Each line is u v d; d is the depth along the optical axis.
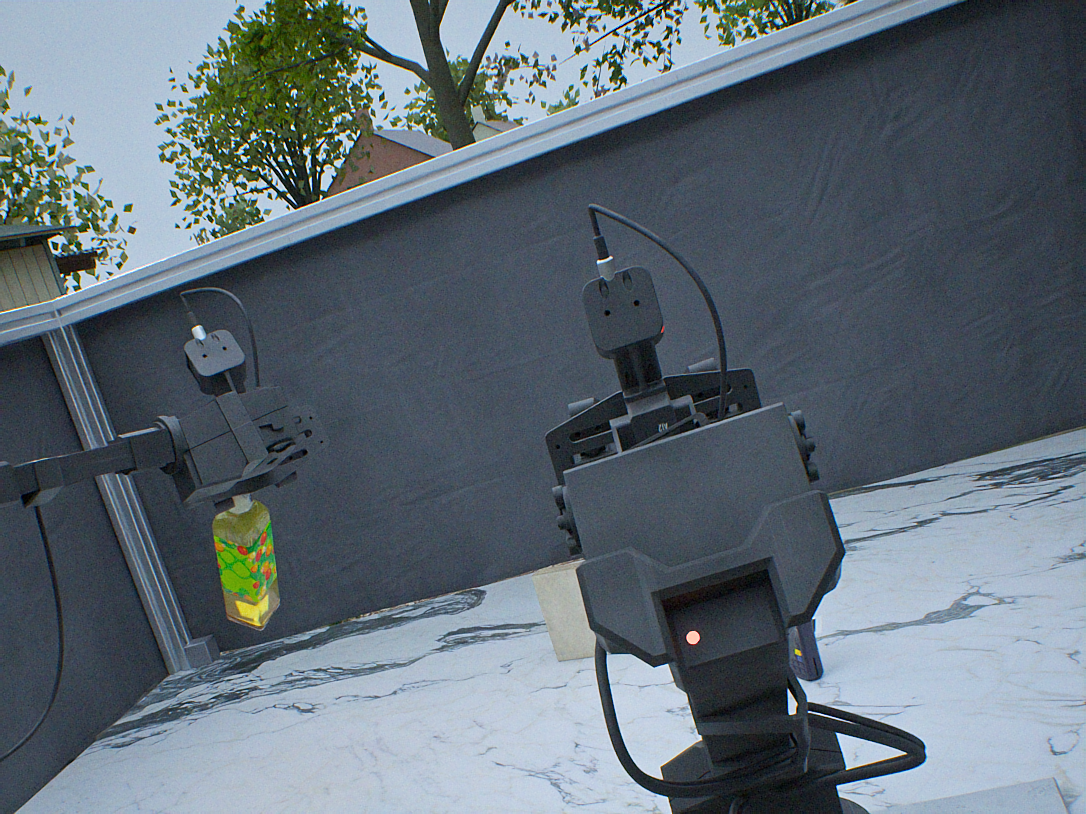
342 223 1.805
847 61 1.653
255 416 1.092
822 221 1.711
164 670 2.089
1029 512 1.476
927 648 1.217
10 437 1.844
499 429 1.899
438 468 1.930
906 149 1.670
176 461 1.047
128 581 2.052
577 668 1.482
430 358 1.889
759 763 0.631
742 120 1.695
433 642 1.769
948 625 1.251
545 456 1.891
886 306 1.725
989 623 1.224
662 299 1.788
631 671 1.416
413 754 1.396
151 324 1.966
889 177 1.683
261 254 1.845
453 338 1.874
